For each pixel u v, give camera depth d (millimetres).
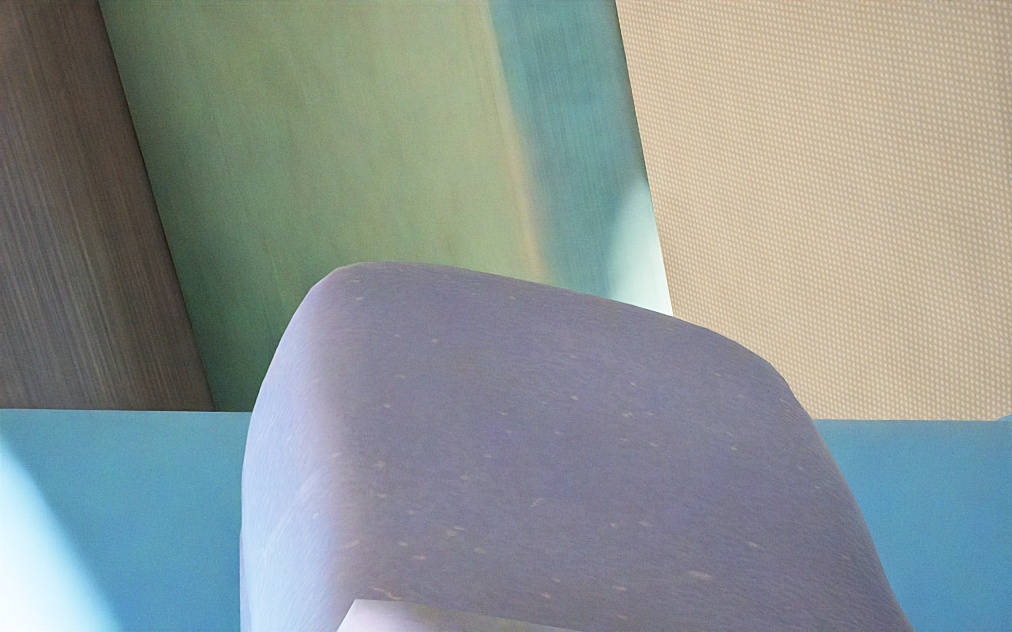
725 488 74
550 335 83
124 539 86
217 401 328
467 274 88
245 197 275
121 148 313
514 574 64
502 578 63
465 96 202
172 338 326
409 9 206
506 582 63
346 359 76
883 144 576
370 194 235
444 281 85
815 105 597
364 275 84
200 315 317
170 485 90
